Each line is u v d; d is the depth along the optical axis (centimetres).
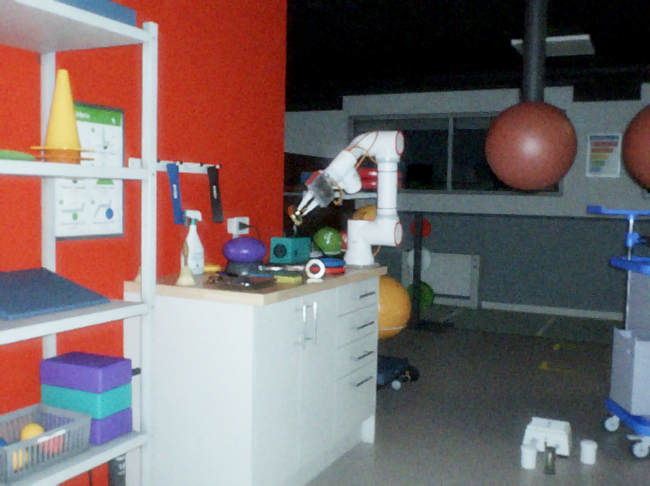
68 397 201.5
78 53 238.0
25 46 209.8
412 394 439.3
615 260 360.6
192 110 297.8
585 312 747.0
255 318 239.7
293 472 271.7
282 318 257.2
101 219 251.4
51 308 186.4
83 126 241.1
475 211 794.6
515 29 623.7
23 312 178.5
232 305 241.6
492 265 789.4
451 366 514.7
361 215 446.9
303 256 346.3
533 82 249.0
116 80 255.4
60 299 194.4
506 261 782.2
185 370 252.1
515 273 778.5
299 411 273.7
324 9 557.8
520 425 382.9
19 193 218.9
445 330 646.4
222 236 323.5
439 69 766.3
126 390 207.5
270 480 255.2
